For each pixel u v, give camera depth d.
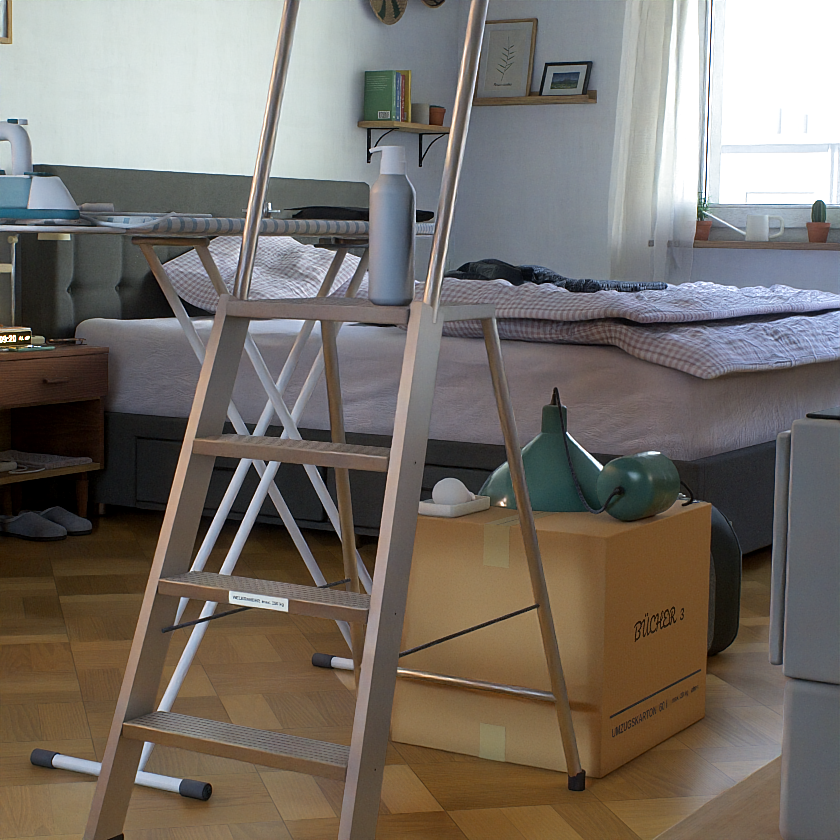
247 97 6.579
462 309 2.629
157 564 2.617
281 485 5.145
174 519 2.622
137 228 2.645
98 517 5.593
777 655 0.650
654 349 4.559
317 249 6.187
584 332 4.709
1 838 2.672
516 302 4.787
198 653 3.841
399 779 2.987
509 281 5.242
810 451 0.635
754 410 4.926
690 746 3.208
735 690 3.607
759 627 4.188
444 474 4.866
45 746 3.143
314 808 2.831
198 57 6.328
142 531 5.352
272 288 5.879
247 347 3.073
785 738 0.649
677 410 4.565
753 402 4.914
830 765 0.641
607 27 7.444
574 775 2.938
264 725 3.296
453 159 2.551
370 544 5.196
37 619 4.144
